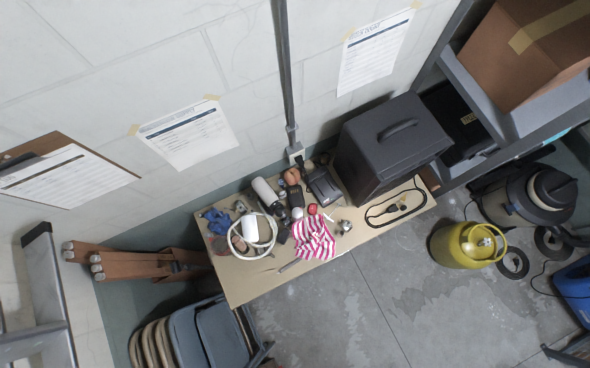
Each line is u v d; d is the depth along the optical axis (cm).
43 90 49.9
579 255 214.7
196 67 60.6
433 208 226.7
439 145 97.7
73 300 102.5
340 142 112.7
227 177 119.3
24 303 85.1
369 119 101.0
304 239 131.2
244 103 79.4
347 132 100.8
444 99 127.6
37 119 54.4
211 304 166.0
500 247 217.4
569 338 199.5
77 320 100.3
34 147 59.5
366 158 97.3
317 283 212.7
